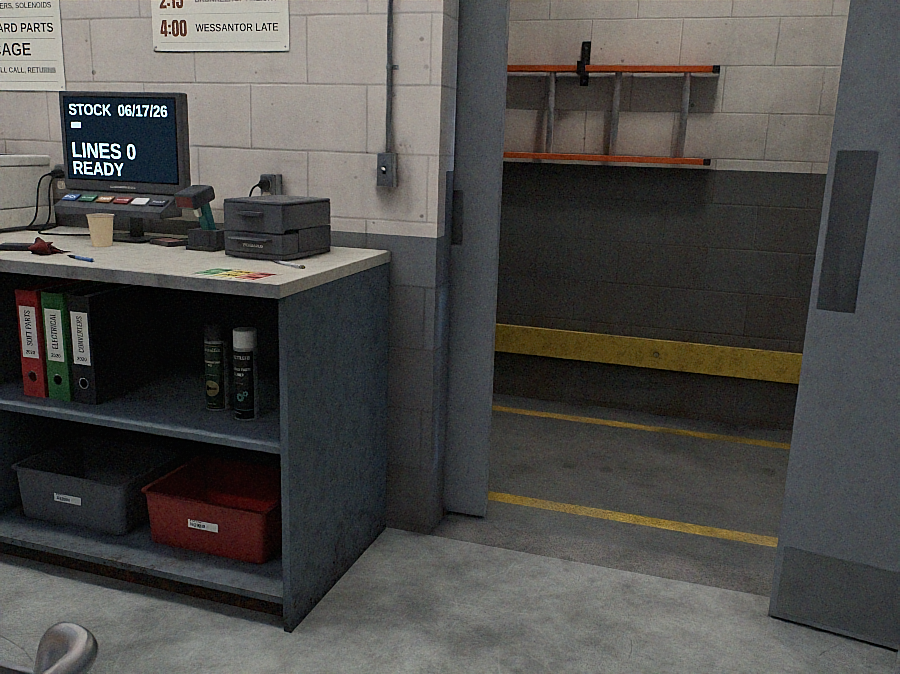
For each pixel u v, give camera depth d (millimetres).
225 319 2846
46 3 2828
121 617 2271
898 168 2003
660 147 3871
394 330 2680
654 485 3265
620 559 2674
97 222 2479
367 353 2526
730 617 2363
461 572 2563
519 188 4120
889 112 1990
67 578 2459
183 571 2324
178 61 2722
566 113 3973
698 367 3991
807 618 2310
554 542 2774
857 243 2074
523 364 4307
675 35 3750
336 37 2535
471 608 2368
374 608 2352
